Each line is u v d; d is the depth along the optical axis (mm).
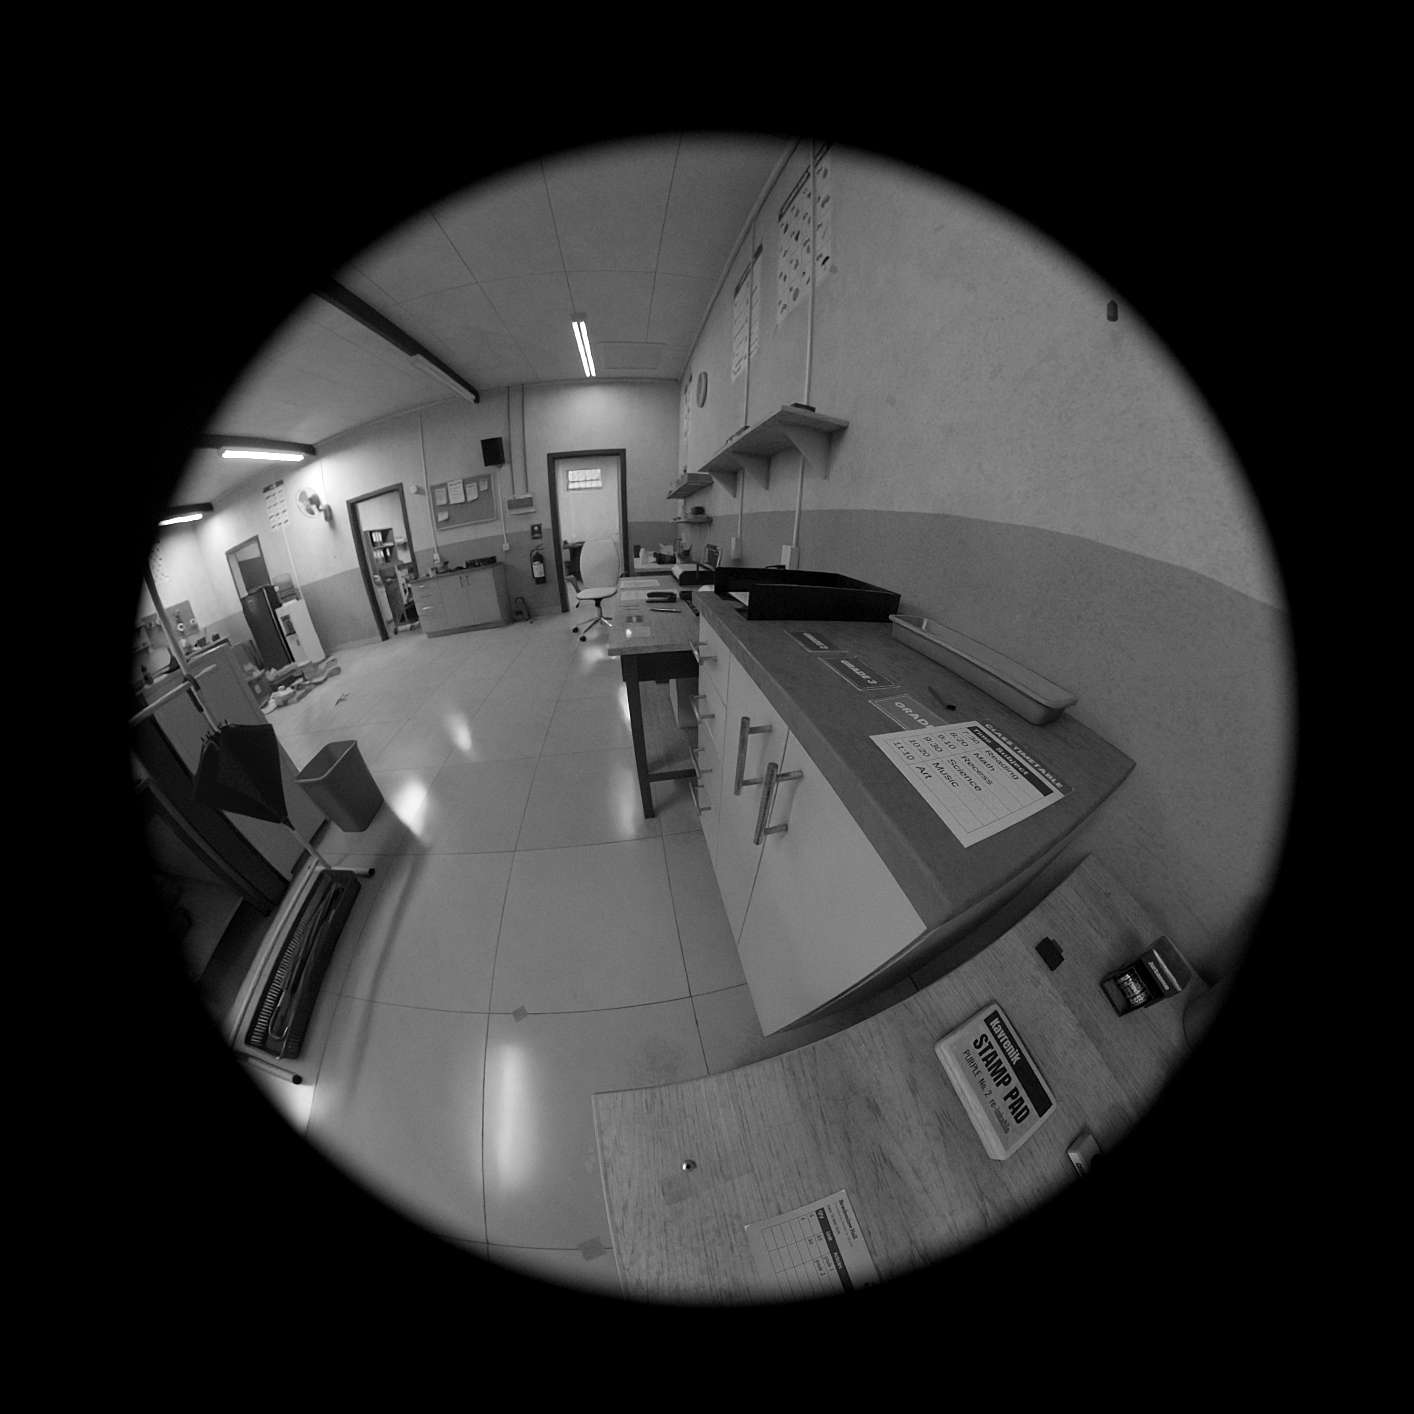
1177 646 177
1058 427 240
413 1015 522
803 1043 616
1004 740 268
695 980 771
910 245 251
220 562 1620
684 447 2948
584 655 2751
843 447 742
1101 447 196
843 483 787
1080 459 232
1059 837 166
